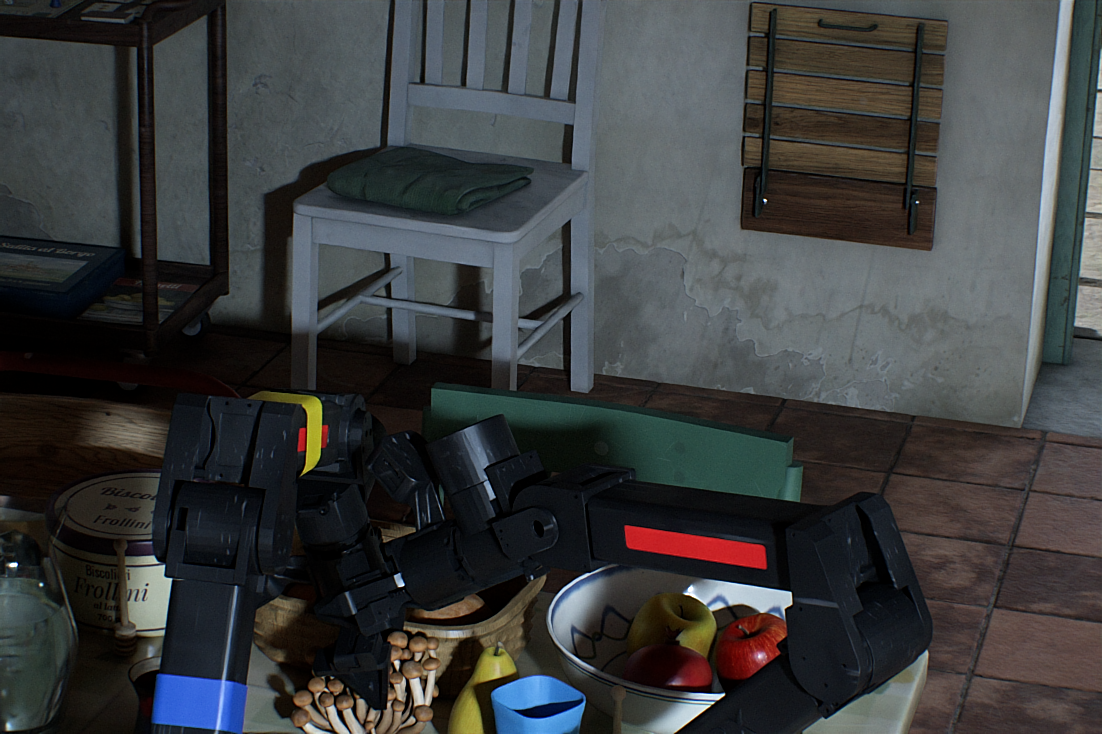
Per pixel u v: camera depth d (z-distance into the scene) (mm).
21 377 5063
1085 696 3946
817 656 1700
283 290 5309
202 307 5120
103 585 2338
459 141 5095
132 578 2333
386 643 2089
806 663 1708
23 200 5407
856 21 4759
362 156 5163
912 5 4762
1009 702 3924
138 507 2394
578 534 1835
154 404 4953
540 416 2644
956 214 4868
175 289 5177
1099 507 4623
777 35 4851
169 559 1766
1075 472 4772
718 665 2234
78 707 2228
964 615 4203
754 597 2345
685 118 4955
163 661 1759
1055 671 4024
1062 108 5050
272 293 5318
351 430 2016
